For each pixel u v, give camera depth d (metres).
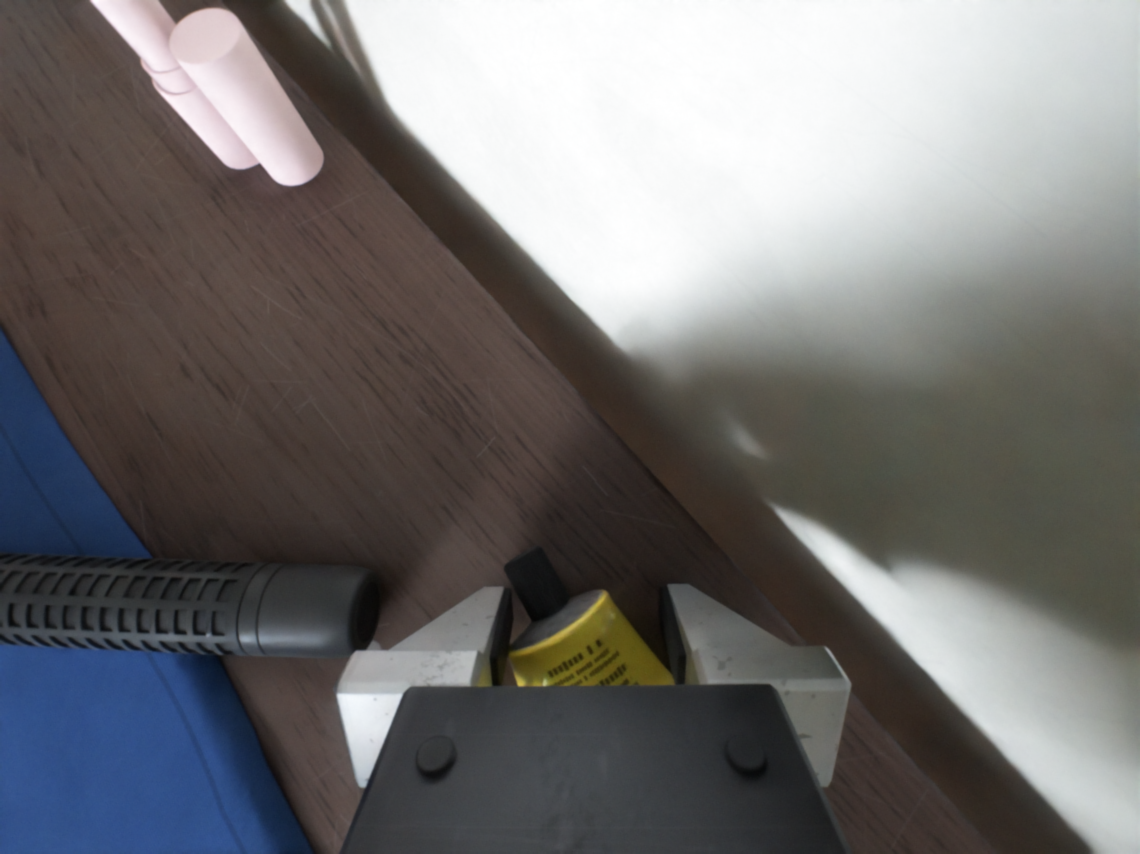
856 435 0.102
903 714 0.204
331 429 0.168
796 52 0.060
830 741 0.102
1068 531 0.075
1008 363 0.065
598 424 0.166
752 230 0.087
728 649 0.107
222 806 0.139
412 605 0.154
